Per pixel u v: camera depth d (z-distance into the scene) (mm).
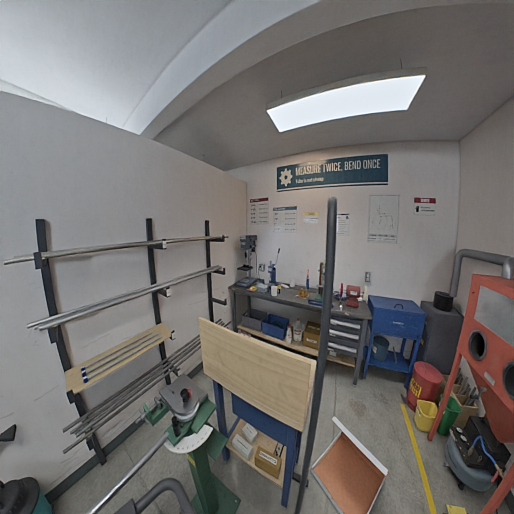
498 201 834
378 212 1900
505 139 697
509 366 445
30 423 514
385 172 1794
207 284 2129
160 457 1040
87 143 831
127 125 1424
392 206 1801
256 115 1585
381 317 1643
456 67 645
